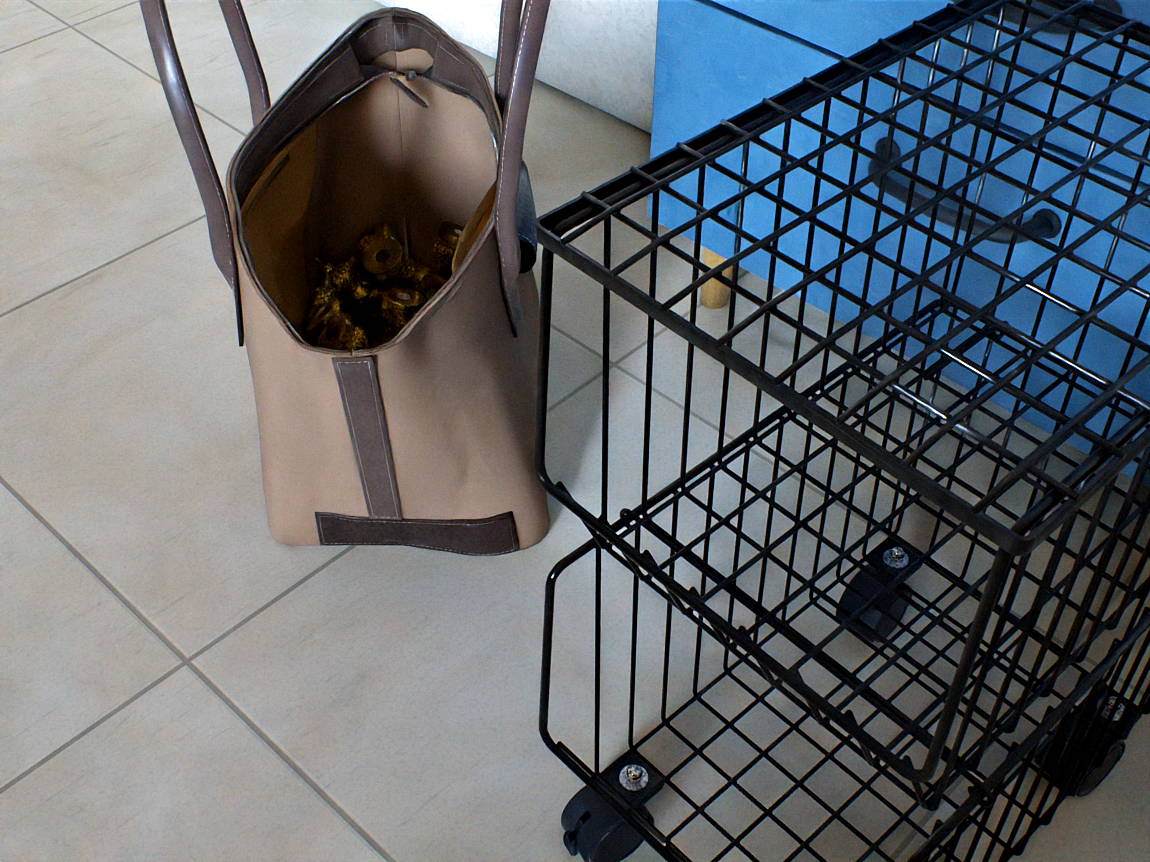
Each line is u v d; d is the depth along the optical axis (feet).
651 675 3.188
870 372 1.631
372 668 3.192
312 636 3.258
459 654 3.225
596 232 4.488
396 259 3.947
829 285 1.754
